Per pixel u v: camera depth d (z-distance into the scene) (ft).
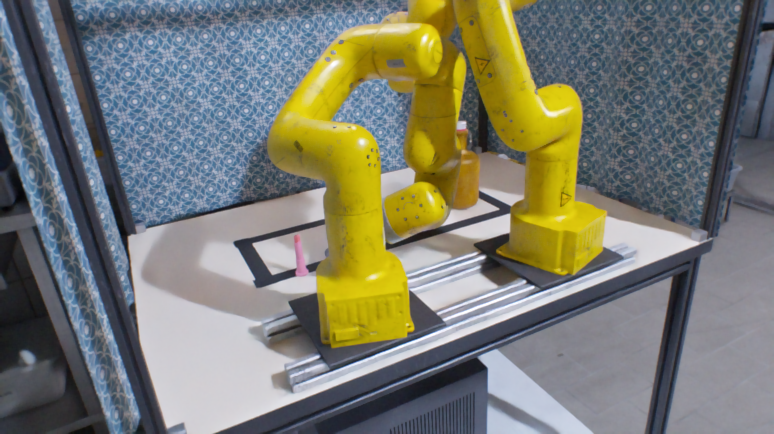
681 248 3.140
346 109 4.460
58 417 5.424
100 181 3.142
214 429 2.088
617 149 3.749
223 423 2.113
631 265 3.003
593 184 4.097
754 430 5.458
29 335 5.828
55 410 5.522
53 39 2.784
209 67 3.889
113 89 3.626
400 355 2.421
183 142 3.949
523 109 2.325
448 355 2.522
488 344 2.699
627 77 3.541
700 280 8.079
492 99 2.389
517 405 5.011
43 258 4.720
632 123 3.637
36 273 4.733
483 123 4.982
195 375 2.394
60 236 1.702
